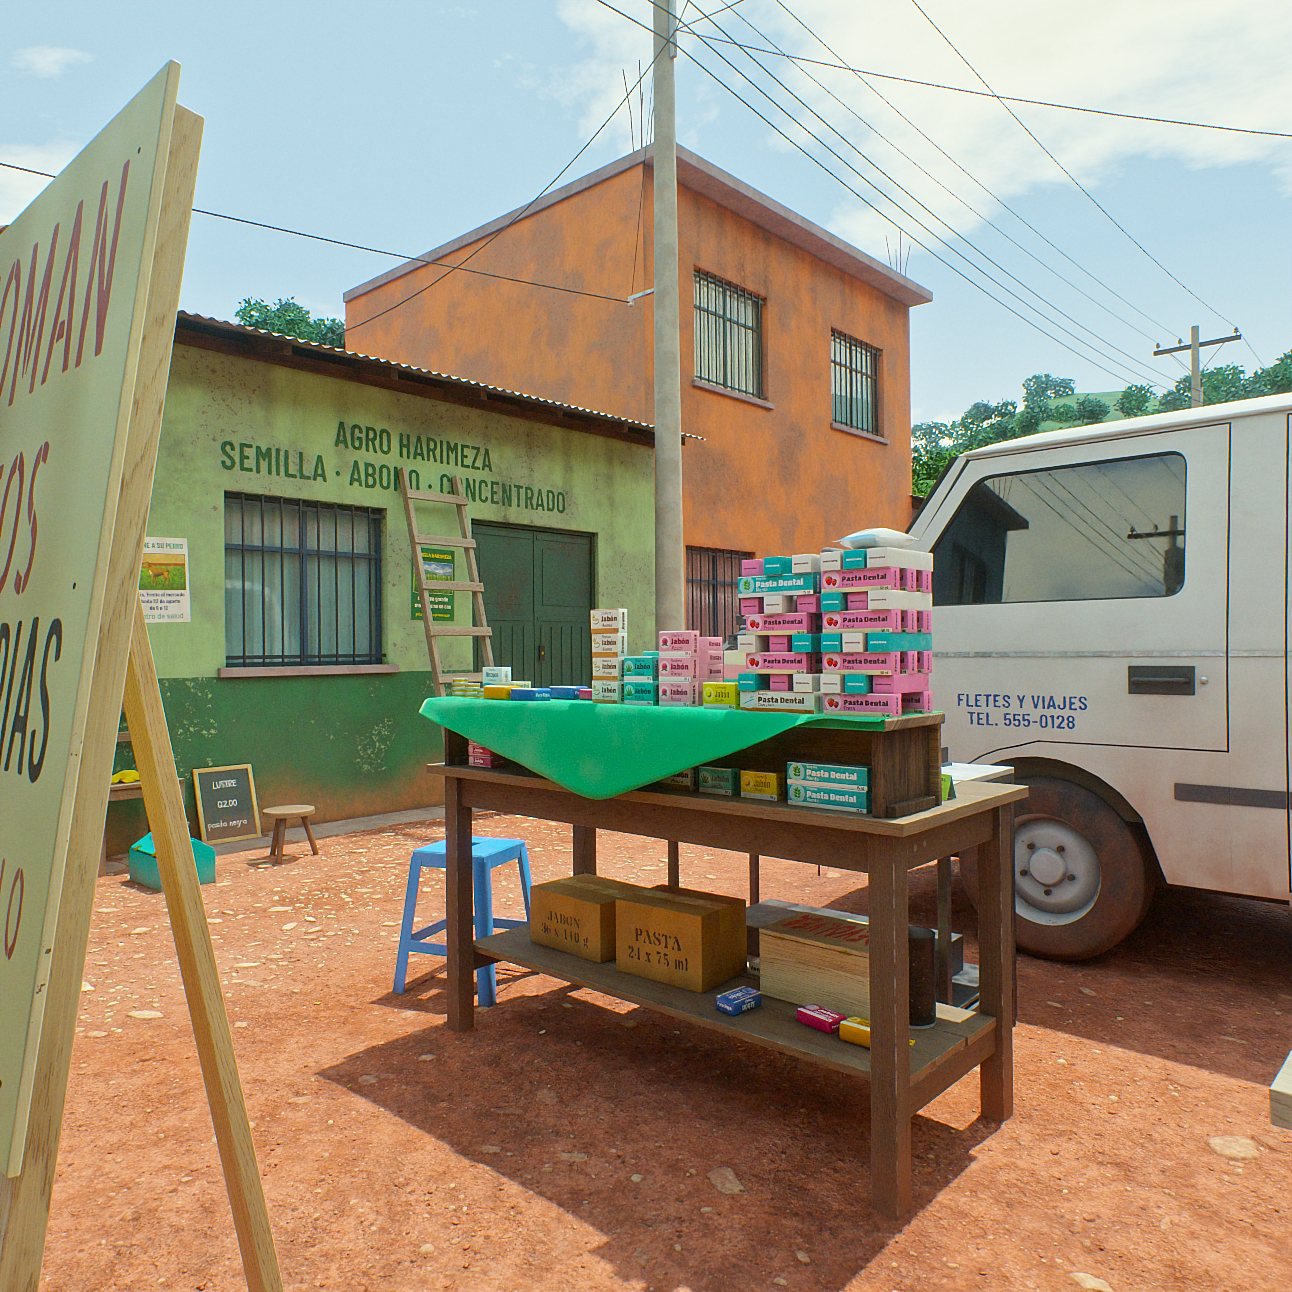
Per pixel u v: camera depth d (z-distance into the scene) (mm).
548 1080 2441
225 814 5566
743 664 2173
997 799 2101
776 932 2324
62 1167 2043
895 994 1820
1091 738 3169
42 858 672
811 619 1952
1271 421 2900
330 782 6157
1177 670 2995
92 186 814
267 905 4154
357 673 6259
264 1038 2721
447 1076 2467
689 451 9004
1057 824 3336
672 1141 2125
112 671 703
